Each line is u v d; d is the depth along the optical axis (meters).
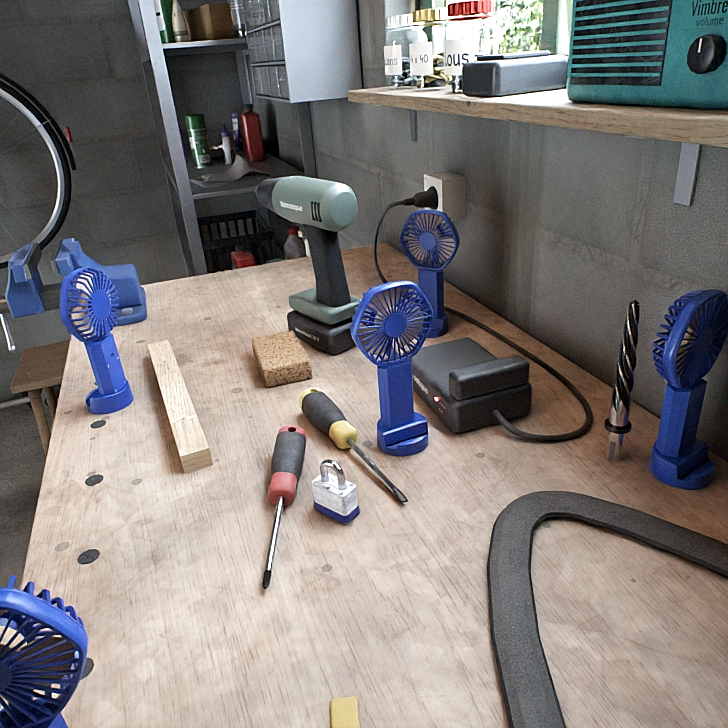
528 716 0.373
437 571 0.495
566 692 0.396
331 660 0.429
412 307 0.605
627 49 0.531
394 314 0.597
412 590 0.479
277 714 0.397
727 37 0.447
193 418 0.697
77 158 2.444
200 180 1.901
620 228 0.668
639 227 0.641
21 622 0.299
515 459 0.620
